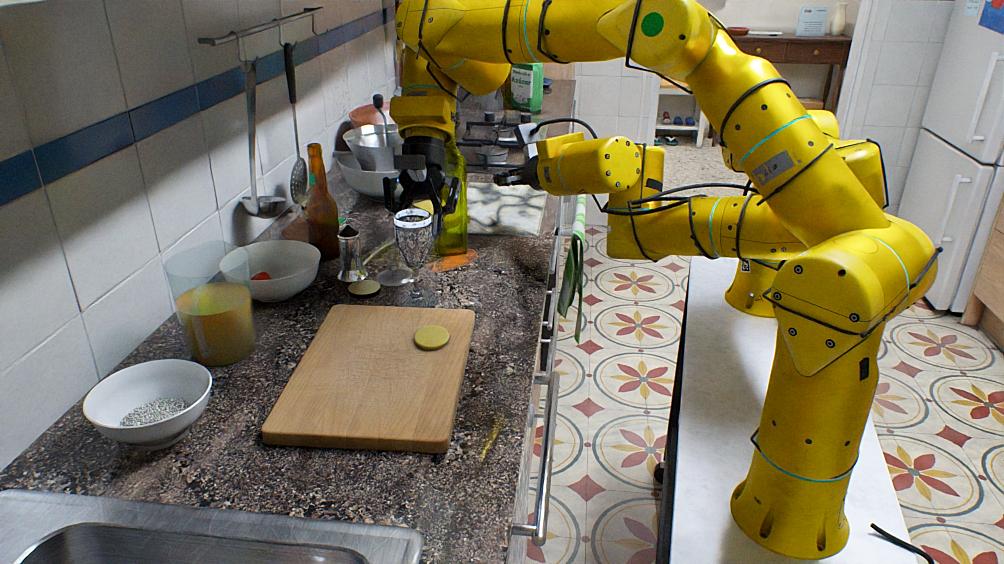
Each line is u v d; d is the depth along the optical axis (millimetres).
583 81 3672
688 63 938
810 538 951
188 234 1264
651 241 1279
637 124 3735
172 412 940
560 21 982
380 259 1420
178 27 1196
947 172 3042
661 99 5616
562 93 2813
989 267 2864
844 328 799
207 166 1315
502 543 774
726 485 1079
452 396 975
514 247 1478
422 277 1350
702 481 1087
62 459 888
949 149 3037
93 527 793
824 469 908
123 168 1075
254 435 932
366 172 1613
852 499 1055
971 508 2082
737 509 1018
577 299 3216
